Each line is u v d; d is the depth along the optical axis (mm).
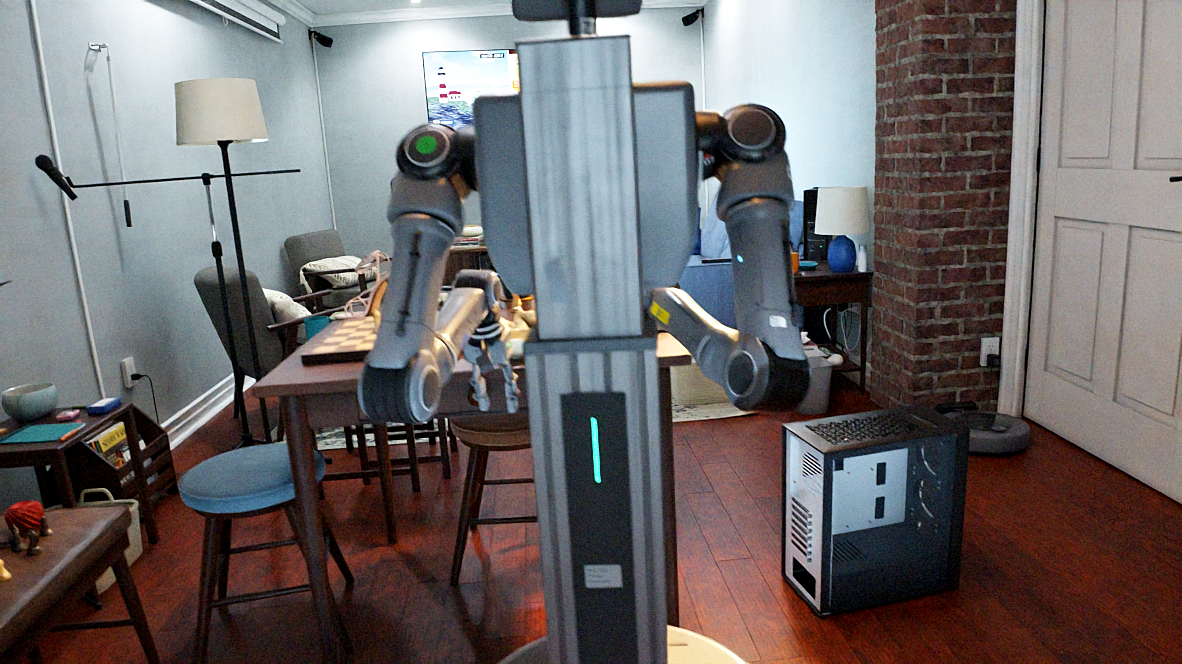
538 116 873
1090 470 2565
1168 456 2303
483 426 2051
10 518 1499
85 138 2863
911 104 2865
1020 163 2860
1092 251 2617
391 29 6210
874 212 3441
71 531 1521
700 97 6519
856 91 3521
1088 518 2240
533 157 884
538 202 895
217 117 2437
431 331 1037
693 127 972
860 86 3473
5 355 2335
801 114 4264
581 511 962
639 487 952
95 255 2891
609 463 945
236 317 3227
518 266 1020
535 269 913
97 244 2910
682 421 3325
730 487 2640
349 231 6538
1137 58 2313
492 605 2009
